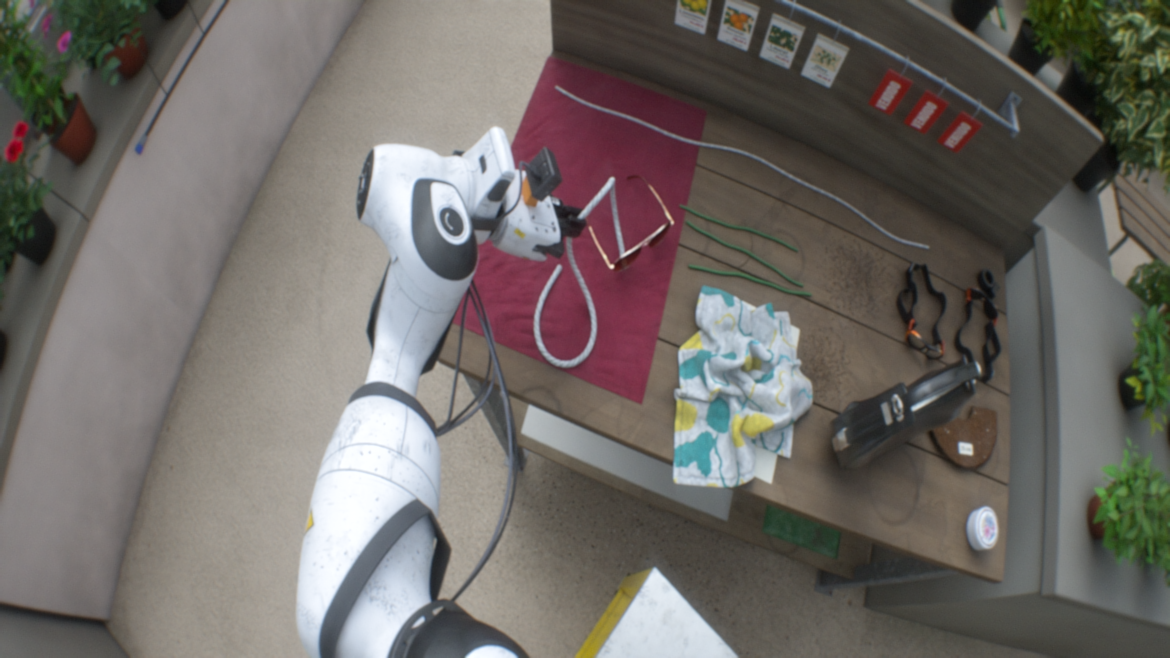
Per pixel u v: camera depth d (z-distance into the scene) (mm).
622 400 864
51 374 1026
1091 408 811
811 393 855
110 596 1334
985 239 997
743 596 1506
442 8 2254
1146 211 1563
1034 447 885
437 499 409
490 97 2076
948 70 761
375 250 1841
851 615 1483
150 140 1294
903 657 1433
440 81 2103
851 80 878
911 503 815
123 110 1178
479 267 932
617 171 1005
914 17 724
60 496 1086
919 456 842
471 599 1483
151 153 1311
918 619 1399
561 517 1572
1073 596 690
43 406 1000
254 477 1557
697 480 825
